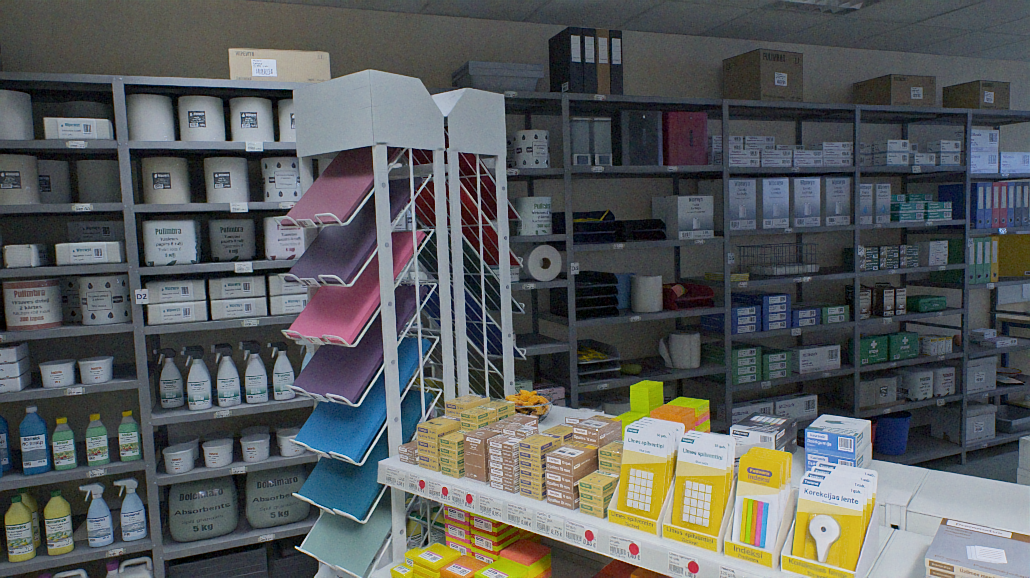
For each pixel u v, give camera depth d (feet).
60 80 8.855
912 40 15.387
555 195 13.316
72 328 9.080
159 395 10.889
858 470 3.537
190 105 9.616
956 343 16.521
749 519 3.474
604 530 3.853
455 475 4.723
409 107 5.413
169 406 10.051
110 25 10.412
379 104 5.183
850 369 14.262
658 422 4.041
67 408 10.524
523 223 11.688
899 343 14.837
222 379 9.943
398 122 5.330
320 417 5.755
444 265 5.752
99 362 9.299
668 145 12.522
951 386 15.558
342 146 5.389
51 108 10.202
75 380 9.374
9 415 10.253
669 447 3.881
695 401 5.366
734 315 13.157
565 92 11.781
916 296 15.582
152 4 10.599
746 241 15.080
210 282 9.747
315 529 5.885
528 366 13.336
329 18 11.571
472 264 6.368
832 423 4.646
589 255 13.673
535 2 11.764
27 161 9.032
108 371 9.424
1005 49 16.612
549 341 12.231
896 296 14.752
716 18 13.112
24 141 8.754
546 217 11.697
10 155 8.871
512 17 12.561
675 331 13.405
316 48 11.525
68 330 9.064
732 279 13.114
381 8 11.768
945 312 15.203
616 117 12.225
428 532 5.713
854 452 4.368
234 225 10.481
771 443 3.790
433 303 6.625
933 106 14.789
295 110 5.746
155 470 9.545
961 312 15.394
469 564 4.720
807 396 14.080
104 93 10.149
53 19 10.141
